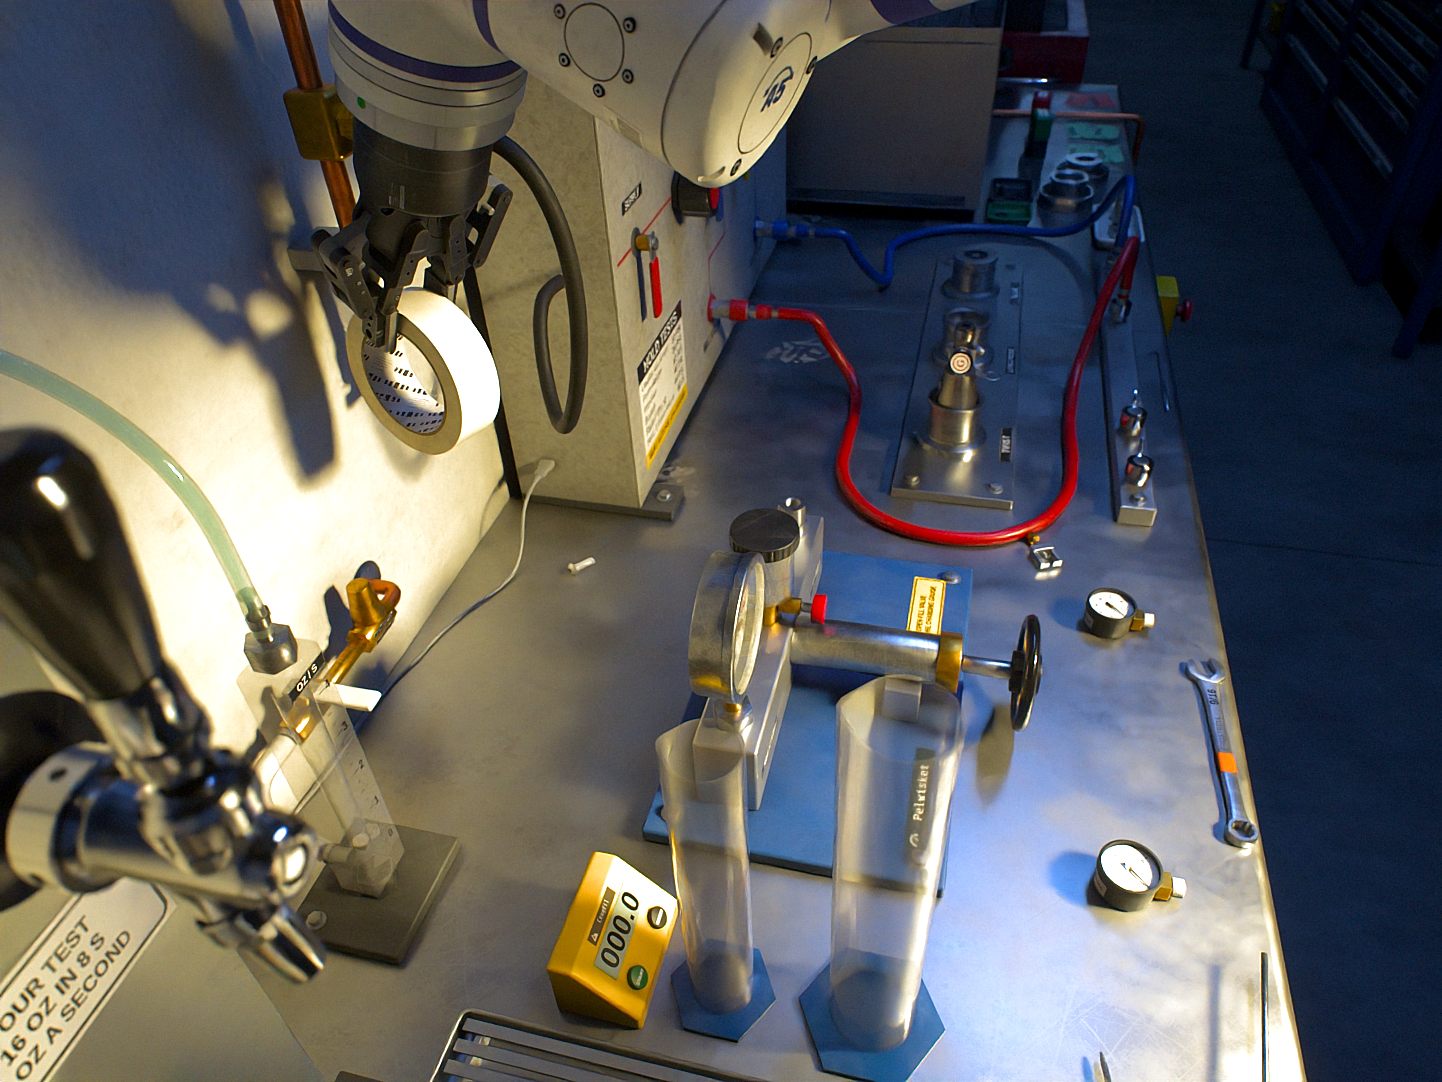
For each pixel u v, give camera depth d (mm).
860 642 814
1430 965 1580
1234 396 2897
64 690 572
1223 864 734
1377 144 3483
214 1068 436
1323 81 4080
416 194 546
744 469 1147
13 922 327
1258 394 2900
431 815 794
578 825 782
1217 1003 656
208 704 689
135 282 584
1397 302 3307
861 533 1049
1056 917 707
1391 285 3404
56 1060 351
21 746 244
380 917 713
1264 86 4927
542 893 737
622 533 1064
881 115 1593
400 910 717
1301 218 3871
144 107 574
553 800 801
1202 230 3818
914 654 804
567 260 674
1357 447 2677
